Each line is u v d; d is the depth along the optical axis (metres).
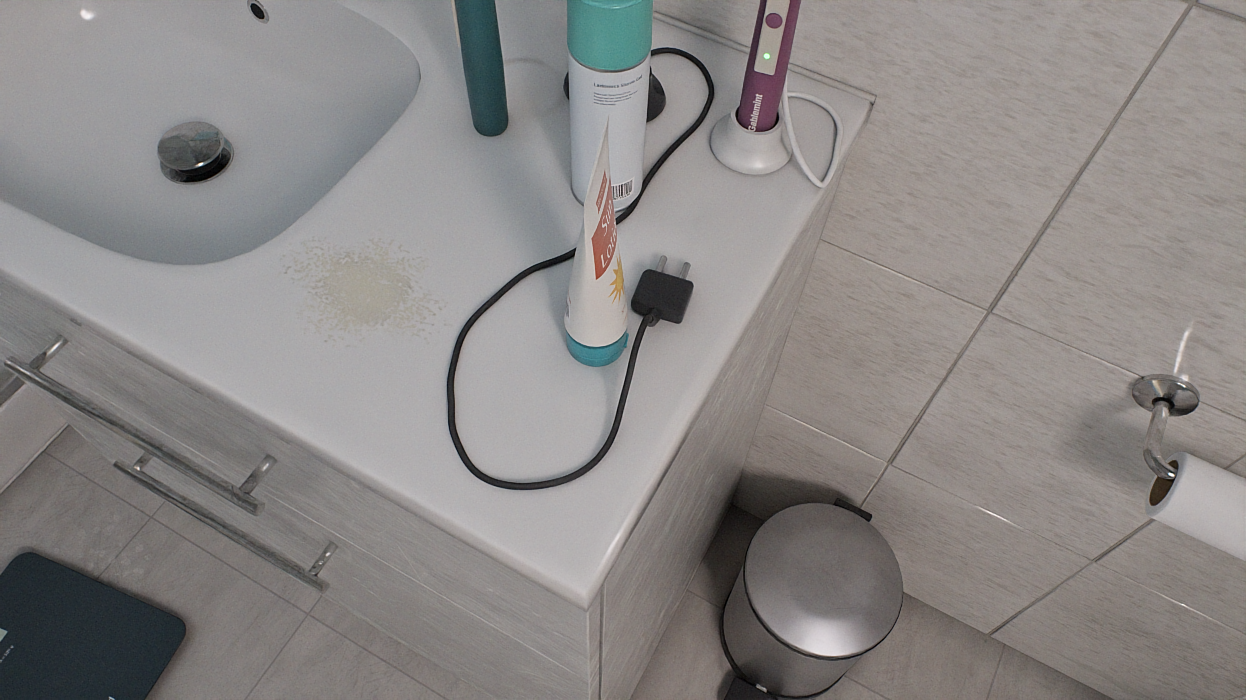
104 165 0.827
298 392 0.566
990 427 0.965
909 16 0.651
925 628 1.350
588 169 0.614
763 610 1.090
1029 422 0.927
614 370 0.580
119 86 0.877
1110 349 0.797
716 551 1.403
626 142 0.592
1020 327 0.831
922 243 0.812
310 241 0.627
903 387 0.987
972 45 0.644
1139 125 0.627
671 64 0.729
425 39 0.737
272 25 0.828
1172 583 1.016
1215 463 0.839
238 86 0.877
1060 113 0.650
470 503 0.531
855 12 0.670
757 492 1.363
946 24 0.641
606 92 0.552
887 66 0.691
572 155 0.622
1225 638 1.047
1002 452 0.987
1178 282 0.709
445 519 0.529
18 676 1.257
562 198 0.653
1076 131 0.655
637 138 0.597
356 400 0.564
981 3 0.617
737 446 1.057
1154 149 0.635
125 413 0.895
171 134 0.824
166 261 0.769
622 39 0.520
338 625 1.329
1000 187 0.724
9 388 1.342
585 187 0.632
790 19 0.575
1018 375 0.881
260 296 0.602
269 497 0.852
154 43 0.900
